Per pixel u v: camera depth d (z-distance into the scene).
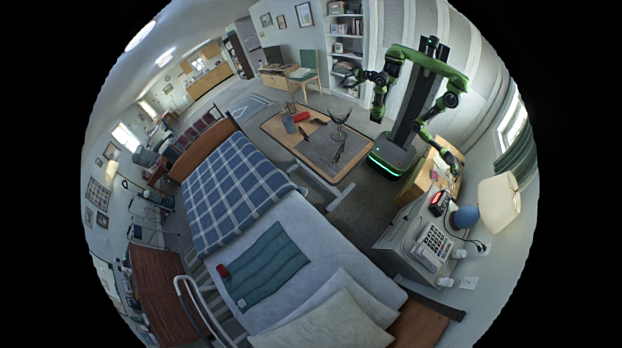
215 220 0.835
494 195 0.206
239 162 1.033
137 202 1.257
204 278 1.154
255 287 0.612
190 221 0.853
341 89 2.139
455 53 0.379
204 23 0.861
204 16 0.588
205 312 0.941
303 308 0.472
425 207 0.593
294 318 0.444
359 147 0.704
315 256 0.657
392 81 0.645
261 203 0.819
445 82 0.730
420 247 0.470
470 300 0.158
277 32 1.614
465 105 0.690
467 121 0.776
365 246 1.120
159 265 0.865
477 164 0.661
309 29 1.278
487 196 0.243
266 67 2.361
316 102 2.192
